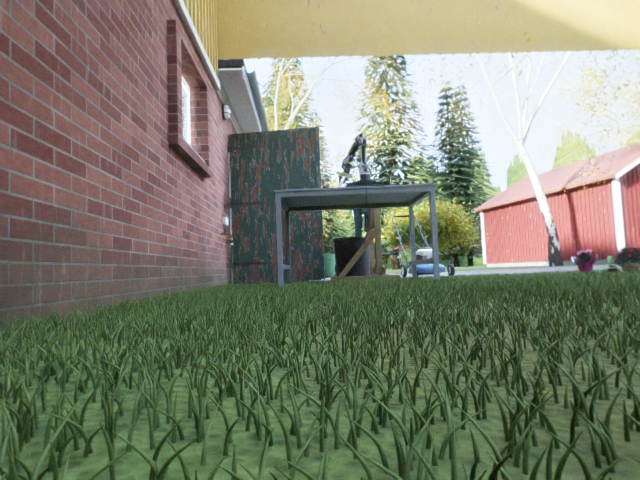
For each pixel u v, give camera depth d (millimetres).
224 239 5466
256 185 5934
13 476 294
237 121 7042
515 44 5392
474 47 5373
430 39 5363
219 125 5409
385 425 441
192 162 3836
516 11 5421
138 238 2590
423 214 11797
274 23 5316
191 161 3801
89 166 2018
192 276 3820
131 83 2570
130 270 2453
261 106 6389
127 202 2446
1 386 608
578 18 5439
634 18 5462
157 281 2900
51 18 1747
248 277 5872
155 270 2868
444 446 365
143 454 322
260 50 5288
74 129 1895
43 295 1625
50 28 1737
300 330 1120
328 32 5329
